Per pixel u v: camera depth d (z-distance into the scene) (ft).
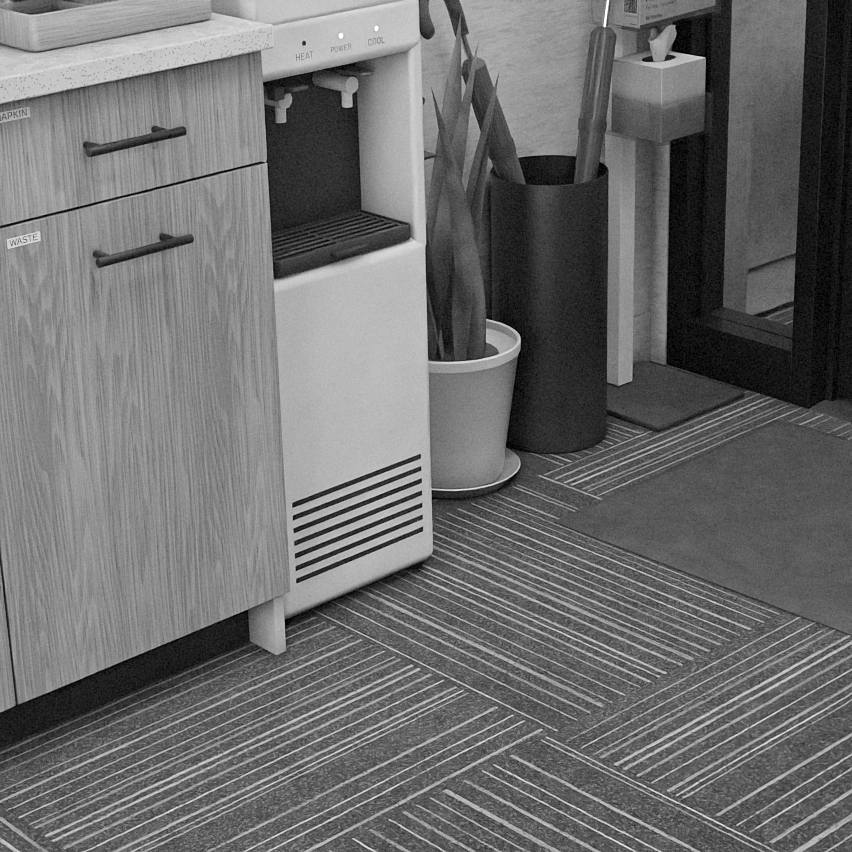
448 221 11.180
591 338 11.784
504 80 11.807
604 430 12.135
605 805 8.545
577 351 11.755
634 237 12.940
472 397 11.184
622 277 12.575
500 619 10.087
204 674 9.649
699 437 12.142
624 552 10.743
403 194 9.930
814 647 9.752
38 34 8.187
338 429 9.906
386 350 9.989
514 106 11.916
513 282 11.654
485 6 11.556
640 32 12.488
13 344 8.263
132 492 8.871
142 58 8.232
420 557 10.534
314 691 9.477
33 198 8.151
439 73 11.449
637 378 12.941
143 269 8.606
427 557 10.578
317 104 9.825
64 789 8.756
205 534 9.215
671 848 8.247
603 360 11.945
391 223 9.947
